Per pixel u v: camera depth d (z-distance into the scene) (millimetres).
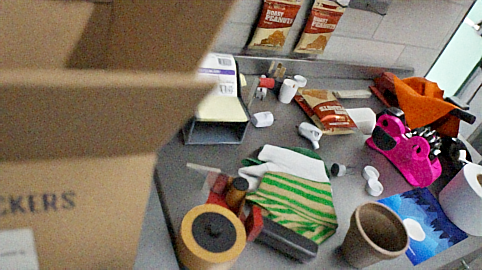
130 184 374
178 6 360
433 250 761
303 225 689
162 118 254
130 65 449
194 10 331
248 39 1045
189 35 331
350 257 660
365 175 875
